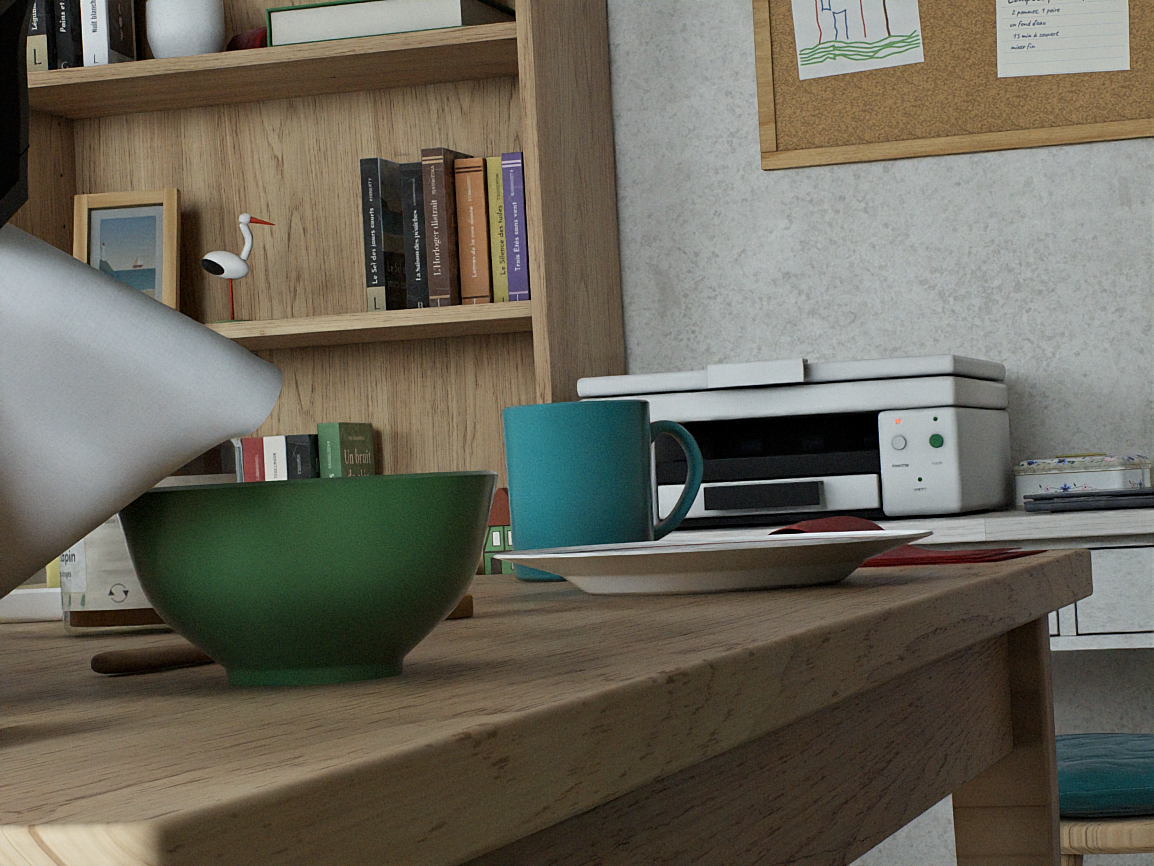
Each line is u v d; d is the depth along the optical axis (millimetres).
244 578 771
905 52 3339
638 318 3447
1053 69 3289
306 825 521
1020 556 1543
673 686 767
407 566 779
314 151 3536
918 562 1536
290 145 3545
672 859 906
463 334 3451
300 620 776
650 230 3443
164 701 753
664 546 1430
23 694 816
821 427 3196
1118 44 3267
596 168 3369
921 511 2907
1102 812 2809
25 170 673
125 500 740
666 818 902
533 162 3157
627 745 722
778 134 3384
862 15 3354
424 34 3200
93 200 3492
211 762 565
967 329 3332
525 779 643
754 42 3389
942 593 1176
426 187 3311
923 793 1324
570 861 804
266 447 3368
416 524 778
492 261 3331
